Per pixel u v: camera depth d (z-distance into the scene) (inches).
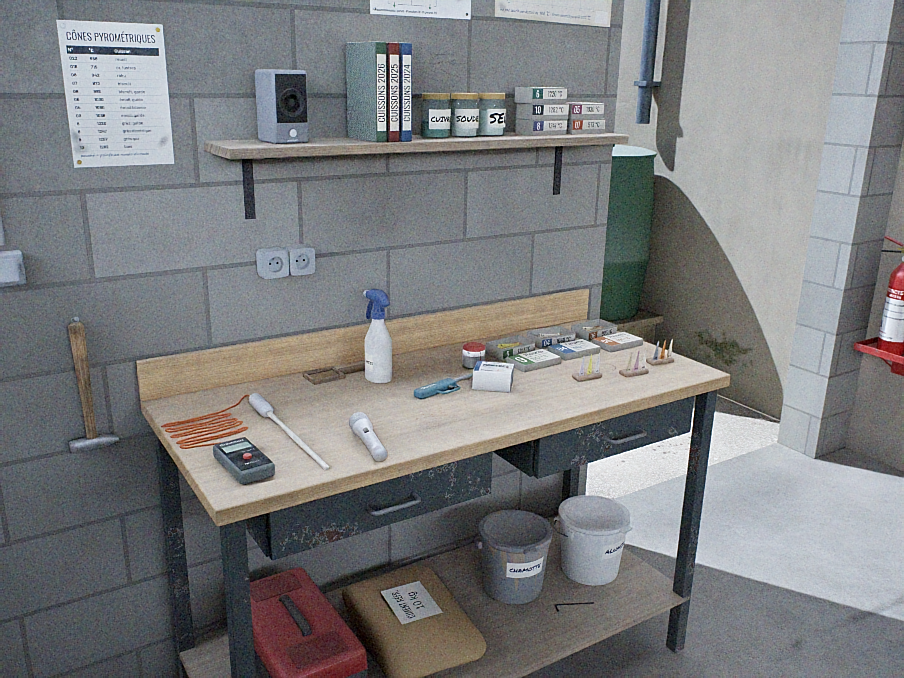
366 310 87.98
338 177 82.00
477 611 91.27
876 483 138.39
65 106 67.19
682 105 171.70
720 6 160.08
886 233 138.89
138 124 70.54
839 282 137.36
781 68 150.92
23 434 72.44
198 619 87.21
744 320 166.58
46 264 69.67
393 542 98.92
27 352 70.77
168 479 78.07
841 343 141.11
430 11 82.39
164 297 75.87
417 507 69.23
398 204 86.55
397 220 87.02
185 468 64.38
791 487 136.44
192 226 75.47
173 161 72.93
